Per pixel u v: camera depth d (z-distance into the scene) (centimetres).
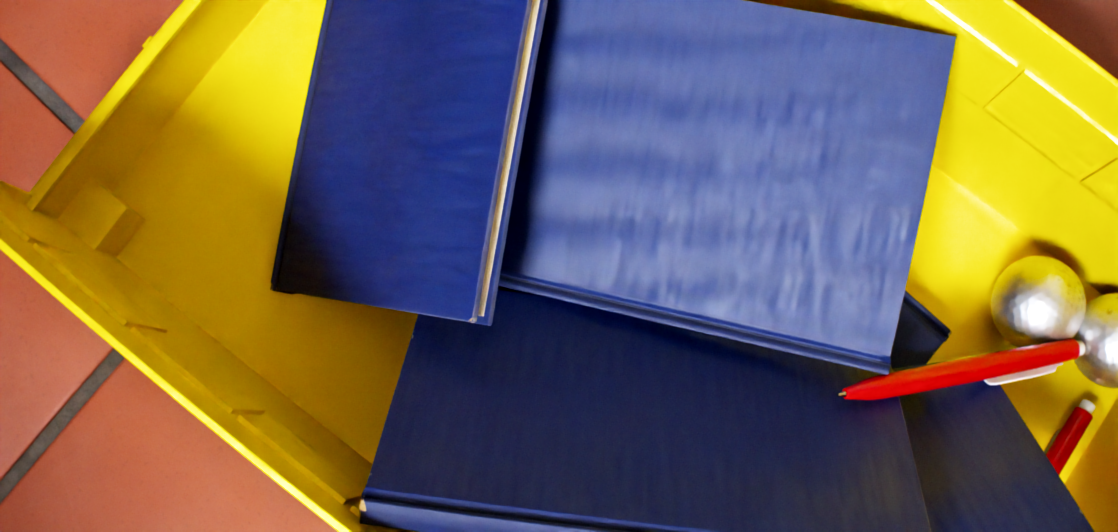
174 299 51.9
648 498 38.5
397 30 48.2
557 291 47.1
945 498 42.0
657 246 45.7
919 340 49.6
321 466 41.3
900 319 49.7
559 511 37.6
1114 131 41.2
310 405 51.1
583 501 38.1
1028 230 52.0
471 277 42.9
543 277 47.1
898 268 43.2
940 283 52.2
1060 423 51.1
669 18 45.1
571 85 46.3
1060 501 41.7
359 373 51.4
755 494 39.1
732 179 44.8
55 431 51.4
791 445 41.4
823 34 43.5
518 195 47.2
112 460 50.9
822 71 43.6
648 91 45.5
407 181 46.1
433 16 46.8
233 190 52.7
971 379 45.5
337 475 41.9
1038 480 42.6
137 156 52.7
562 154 46.6
